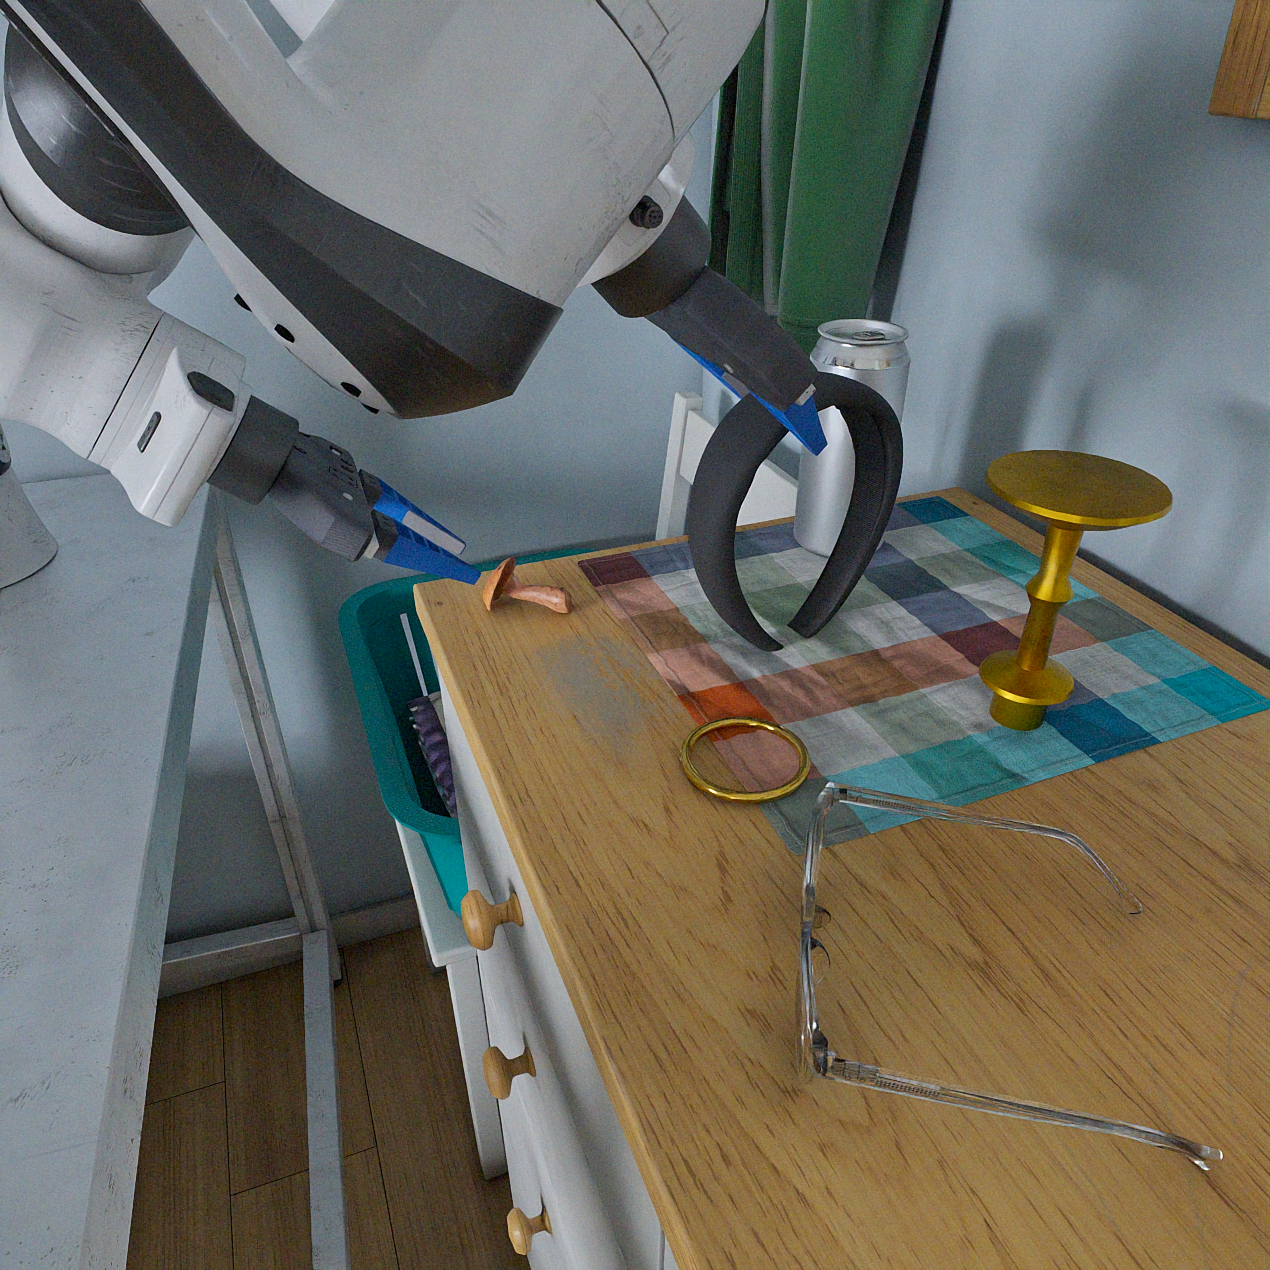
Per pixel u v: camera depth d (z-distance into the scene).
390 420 1.151
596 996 0.376
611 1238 0.476
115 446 0.470
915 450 0.880
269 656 1.249
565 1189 0.610
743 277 0.857
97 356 0.450
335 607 1.249
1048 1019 0.365
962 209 0.759
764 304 0.868
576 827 0.457
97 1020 0.446
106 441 0.467
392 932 1.567
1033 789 0.478
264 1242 1.157
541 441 1.238
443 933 0.993
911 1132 0.327
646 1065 0.350
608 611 0.629
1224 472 0.591
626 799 0.474
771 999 0.374
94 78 0.186
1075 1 0.619
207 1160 1.244
